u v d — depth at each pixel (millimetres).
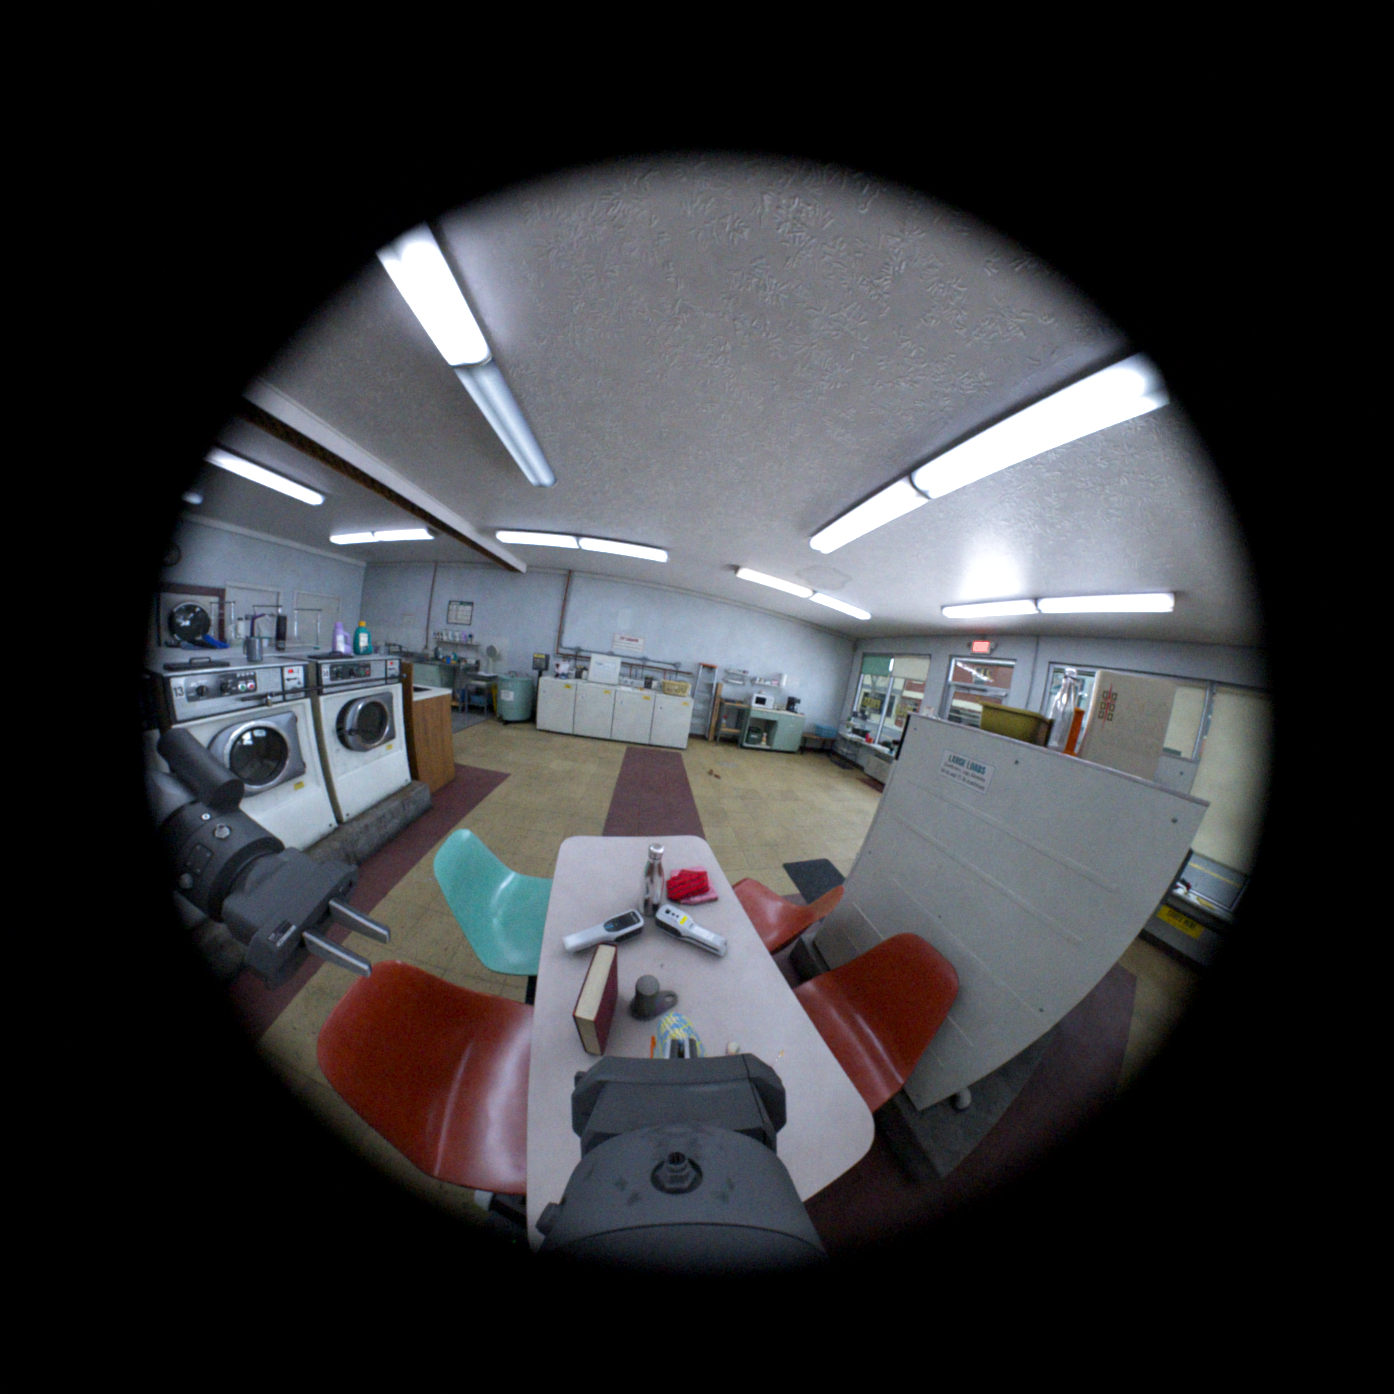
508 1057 315
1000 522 1040
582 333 509
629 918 606
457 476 1394
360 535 1886
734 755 4885
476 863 723
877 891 865
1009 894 414
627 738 4409
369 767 1057
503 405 763
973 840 568
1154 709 234
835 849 2338
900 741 925
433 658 3892
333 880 95
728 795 3222
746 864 1999
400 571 3400
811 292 315
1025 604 1655
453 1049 256
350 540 1885
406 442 842
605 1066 79
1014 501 831
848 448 1050
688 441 1254
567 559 3777
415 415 669
